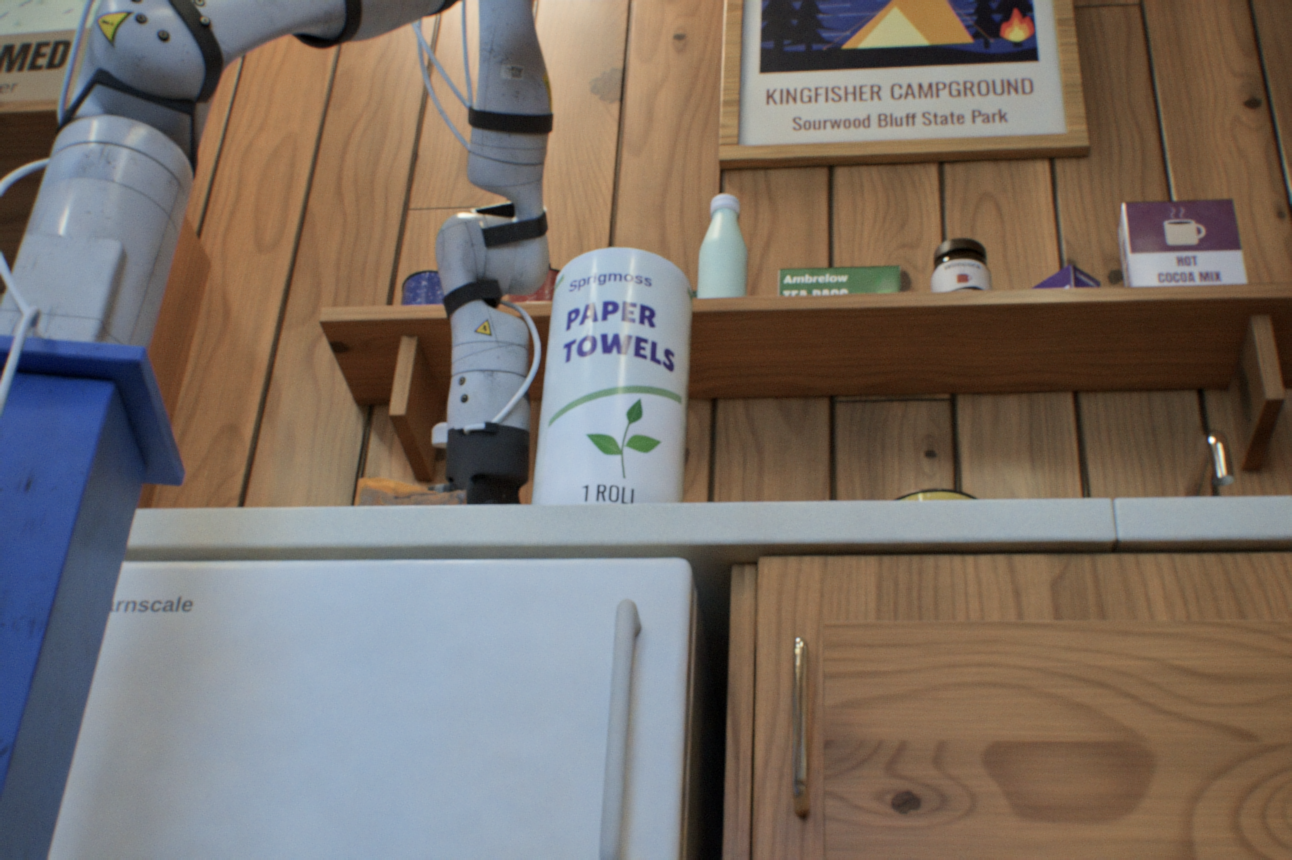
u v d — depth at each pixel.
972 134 2.141
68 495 0.930
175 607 1.232
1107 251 2.033
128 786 1.158
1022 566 1.203
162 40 1.113
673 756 1.125
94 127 1.080
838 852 1.102
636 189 2.174
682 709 1.146
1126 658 1.153
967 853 1.092
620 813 1.066
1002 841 1.094
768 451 1.933
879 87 2.203
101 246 1.028
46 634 0.887
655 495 1.326
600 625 1.183
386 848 1.112
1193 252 1.882
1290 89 2.139
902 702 1.154
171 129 1.168
